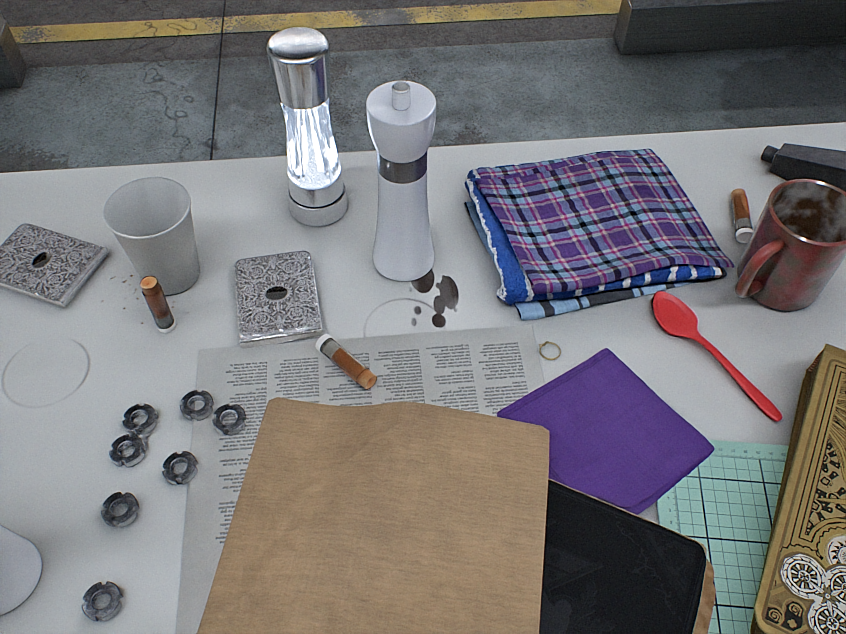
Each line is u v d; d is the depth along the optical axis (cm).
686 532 61.1
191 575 59.2
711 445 64.6
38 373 69.7
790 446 65.1
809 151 82.8
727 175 85.2
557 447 65.2
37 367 70.1
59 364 70.3
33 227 78.9
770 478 63.8
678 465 63.8
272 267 75.8
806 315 74.1
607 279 72.5
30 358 70.7
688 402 68.4
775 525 61.0
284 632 54.1
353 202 82.4
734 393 69.0
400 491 60.1
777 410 67.4
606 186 80.7
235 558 59.4
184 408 66.7
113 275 76.4
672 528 61.3
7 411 67.4
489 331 72.6
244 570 58.6
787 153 83.4
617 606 55.0
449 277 76.5
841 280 76.6
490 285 76.0
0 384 69.0
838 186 80.7
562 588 55.7
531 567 56.4
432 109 62.5
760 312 74.3
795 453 61.0
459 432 63.3
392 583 55.9
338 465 62.9
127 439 65.0
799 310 74.4
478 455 61.8
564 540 57.8
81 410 67.5
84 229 79.9
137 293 75.1
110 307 74.1
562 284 71.6
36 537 60.9
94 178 84.3
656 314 72.8
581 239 76.4
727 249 78.9
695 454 64.2
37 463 64.6
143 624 57.1
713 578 58.6
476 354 71.1
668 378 69.9
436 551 57.3
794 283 70.9
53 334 72.2
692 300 75.1
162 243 68.4
